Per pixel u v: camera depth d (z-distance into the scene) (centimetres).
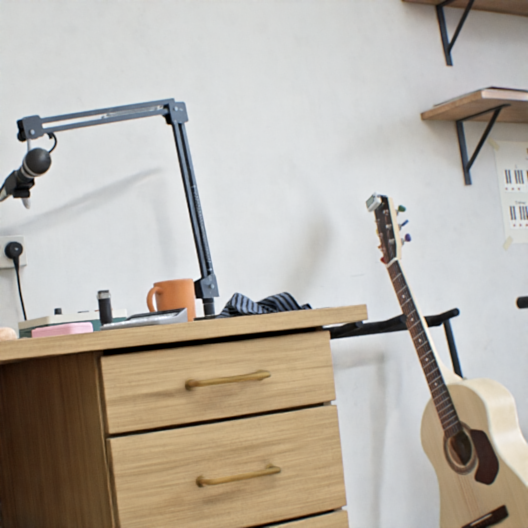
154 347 224.8
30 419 197.4
